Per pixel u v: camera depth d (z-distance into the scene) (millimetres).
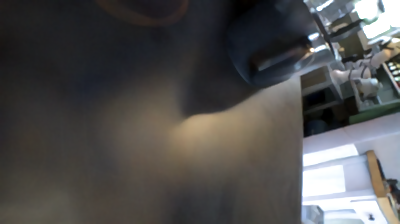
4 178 69
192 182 135
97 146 100
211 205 140
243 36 203
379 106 1134
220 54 209
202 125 159
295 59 155
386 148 1004
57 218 77
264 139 219
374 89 2486
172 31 167
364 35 2735
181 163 134
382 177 1009
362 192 963
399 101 1065
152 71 140
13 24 85
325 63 190
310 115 2932
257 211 174
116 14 132
